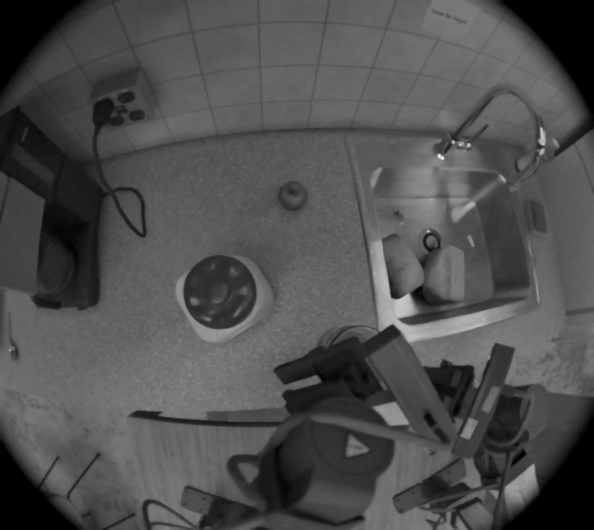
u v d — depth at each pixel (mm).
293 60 461
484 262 827
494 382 237
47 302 448
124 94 403
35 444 1208
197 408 553
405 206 847
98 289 589
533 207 658
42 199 384
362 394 236
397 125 686
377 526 496
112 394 544
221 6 316
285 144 678
